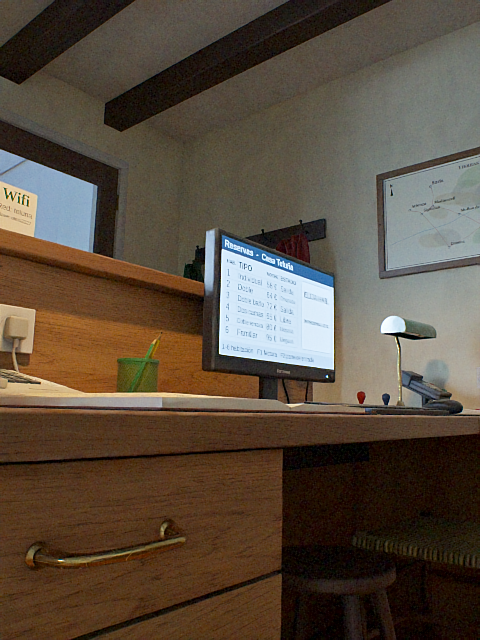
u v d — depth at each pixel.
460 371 2.220
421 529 1.463
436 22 2.387
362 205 2.624
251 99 3.031
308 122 2.908
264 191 3.038
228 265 1.213
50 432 0.374
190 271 3.159
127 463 0.470
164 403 0.470
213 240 1.199
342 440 0.669
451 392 2.231
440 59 2.461
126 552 0.407
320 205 2.782
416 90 2.521
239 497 0.575
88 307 1.123
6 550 0.382
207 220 3.302
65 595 0.413
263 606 0.589
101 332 1.142
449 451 1.689
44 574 0.402
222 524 0.552
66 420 0.384
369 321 2.513
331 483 1.769
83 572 0.427
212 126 3.330
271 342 1.308
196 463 0.532
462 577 1.537
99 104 3.056
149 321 1.245
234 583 0.557
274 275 1.342
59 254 1.037
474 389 2.175
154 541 0.432
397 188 2.500
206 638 0.520
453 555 1.208
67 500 0.423
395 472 1.791
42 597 0.399
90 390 1.108
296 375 1.378
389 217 2.506
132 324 1.207
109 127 3.099
